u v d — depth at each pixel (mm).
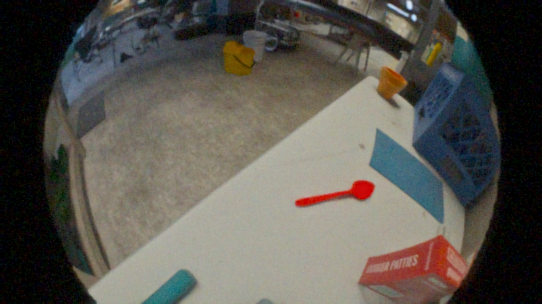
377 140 354
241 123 1317
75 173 595
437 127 299
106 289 93
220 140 1184
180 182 944
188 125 1217
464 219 276
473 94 167
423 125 365
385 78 467
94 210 663
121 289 109
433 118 308
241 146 1184
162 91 1421
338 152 312
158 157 1009
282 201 236
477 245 113
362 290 168
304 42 3032
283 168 270
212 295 147
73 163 614
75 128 944
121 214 727
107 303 73
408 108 537
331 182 269
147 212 788
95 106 1155
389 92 490
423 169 332
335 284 173
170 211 829
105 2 2282
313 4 2018
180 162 1023
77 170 640
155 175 932
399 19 5305
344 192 248
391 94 494
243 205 223
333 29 5282
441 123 285
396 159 331
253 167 261
